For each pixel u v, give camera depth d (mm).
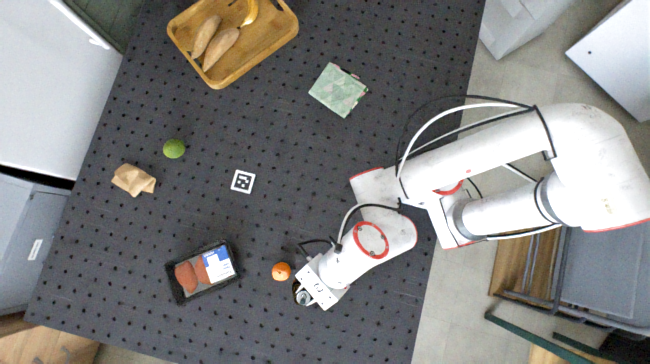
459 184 962
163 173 1187
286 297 1135
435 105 1232
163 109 1224
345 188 1194
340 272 665
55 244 1147
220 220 1162
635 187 554
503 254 1839
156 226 1158
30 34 1038
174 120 1217
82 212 1164
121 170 1159
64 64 1179
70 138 1289
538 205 691
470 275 1838
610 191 564
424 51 1267
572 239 1429
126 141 1204
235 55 1253
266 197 1188
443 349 1778
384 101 1233
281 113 1224
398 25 1281
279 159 1197
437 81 1246
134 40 1266
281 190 1180
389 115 1225
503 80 2017
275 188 1181
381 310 1119
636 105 1873
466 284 1831
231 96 1233
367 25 1280
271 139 1208
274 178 1186
